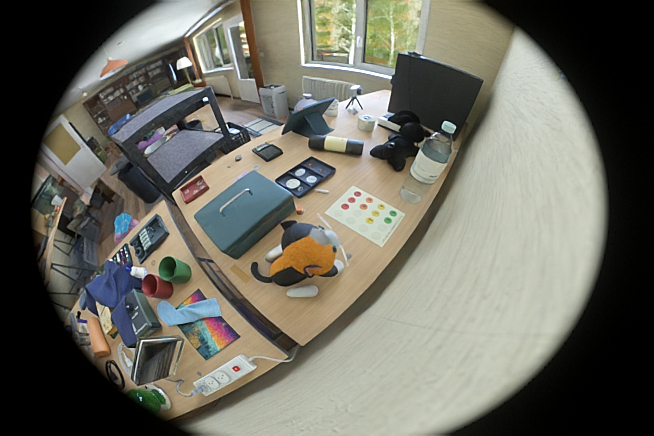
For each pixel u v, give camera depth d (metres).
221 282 0.881
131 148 0.477
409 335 0.145
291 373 0.303
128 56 1.164
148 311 0.320
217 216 0.453
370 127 0.797
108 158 2.611
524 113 0.146
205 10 0.897
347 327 0.408
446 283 0.178
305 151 0.728
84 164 1.618
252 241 0.475
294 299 0.411
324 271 0.315
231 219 0.447
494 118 0.380
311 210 0.562
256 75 2.022
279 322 0.374
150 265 0.442
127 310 0.283
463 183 0.465
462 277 0.152
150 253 0.463
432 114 0.777
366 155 0.708
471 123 1.041
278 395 0.184
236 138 1.819
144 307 0.317
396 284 0.400
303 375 0.241
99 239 1.161
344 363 0.193
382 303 0.359
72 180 1.449
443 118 0.747
